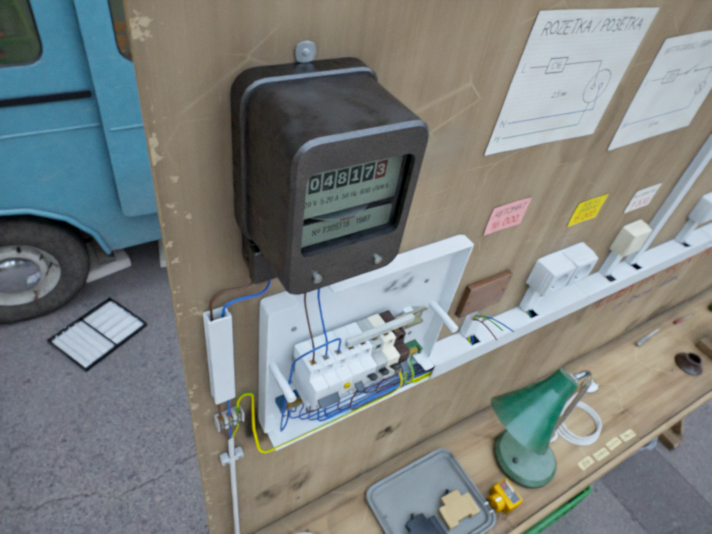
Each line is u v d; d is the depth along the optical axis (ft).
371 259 1.507
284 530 3.530
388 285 2.293
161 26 1.122
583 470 4.160
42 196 6.223
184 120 1.291
